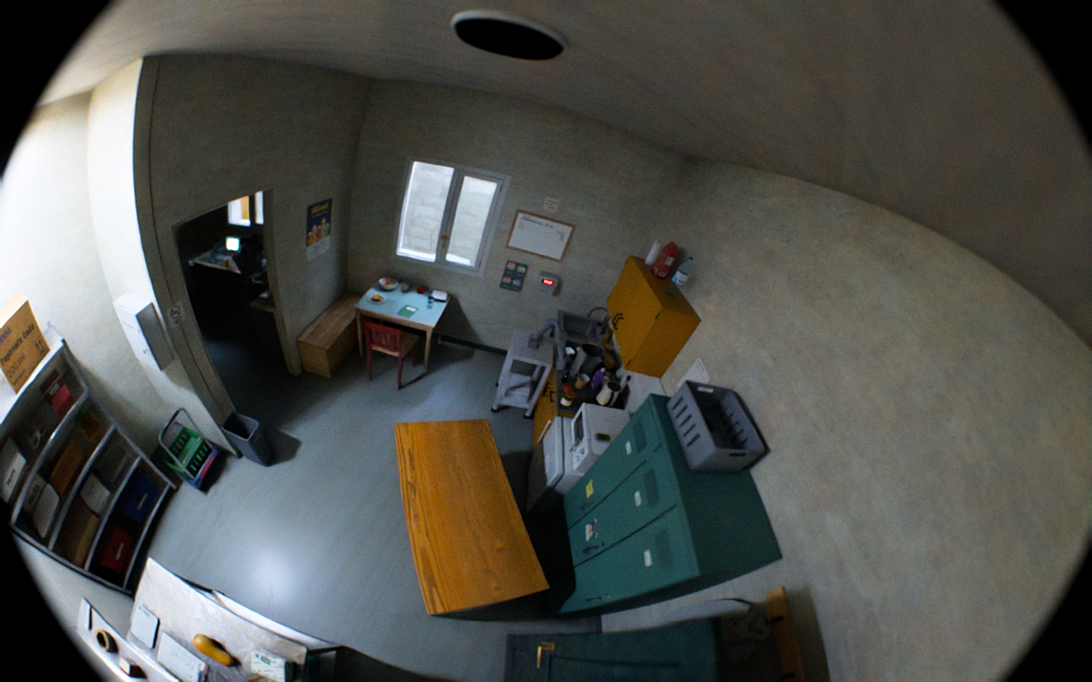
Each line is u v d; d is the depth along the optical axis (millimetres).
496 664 1388
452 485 1691
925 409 555
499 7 505
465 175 2820
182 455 1418
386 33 745
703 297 2018
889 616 342
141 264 725
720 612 918
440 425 2007
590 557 1496
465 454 1894
